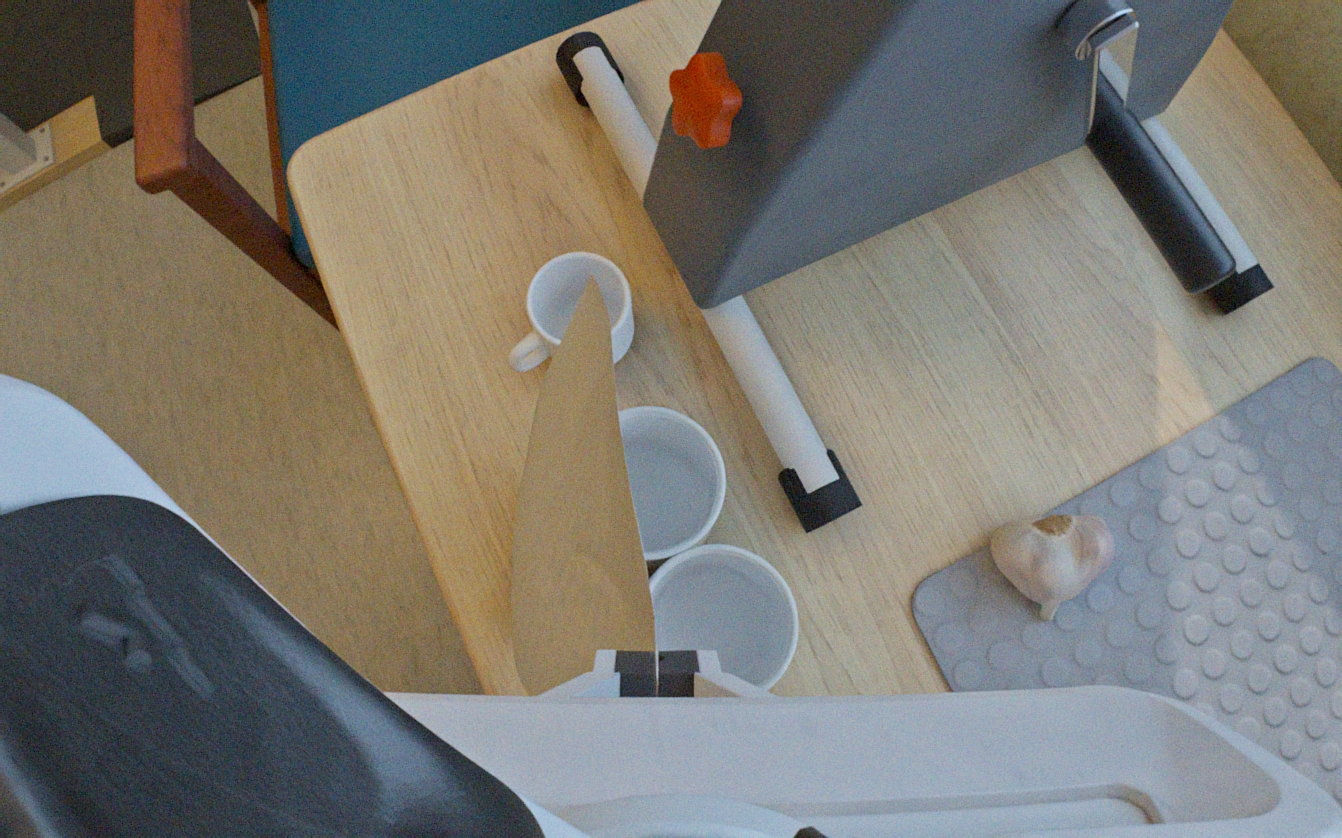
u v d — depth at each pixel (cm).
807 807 10.8
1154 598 46.1
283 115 87.7
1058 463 48.6
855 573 47.0
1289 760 43.4
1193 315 51.0
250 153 138.8
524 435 49.2
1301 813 8.4
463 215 53.0
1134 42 31.2
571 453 38.0
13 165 132.2
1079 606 46.0
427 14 90.7
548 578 39.0
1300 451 48.3
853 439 49.0
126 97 139.1
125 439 125.5
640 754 12.1
